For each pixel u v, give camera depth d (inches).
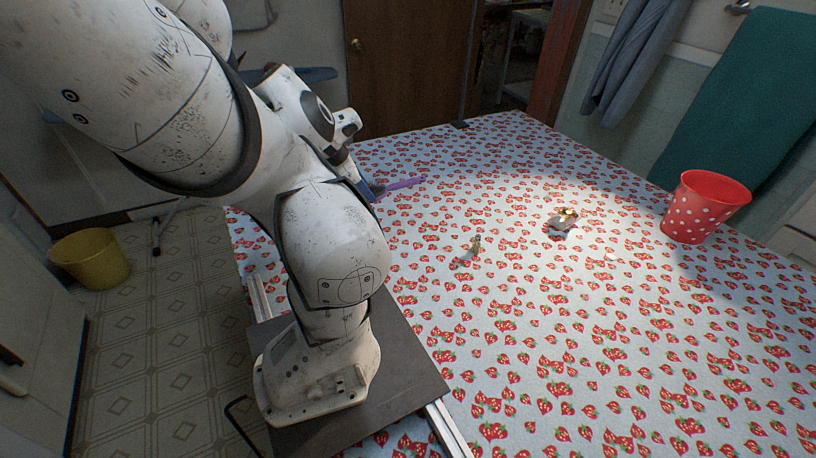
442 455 22.72
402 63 93.62
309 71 81.63
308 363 21.44
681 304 32.58
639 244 38.54
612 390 26.31
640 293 33.38
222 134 10.79
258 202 15.50
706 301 32.95
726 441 23.96
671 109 58.71
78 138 76.13
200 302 73.81
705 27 51.86
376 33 86.25
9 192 76.15
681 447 23.58
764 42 44.31
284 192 14.92
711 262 36.86
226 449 53.96
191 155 10.59
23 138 71.94
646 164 64.95
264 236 37.33
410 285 33.09
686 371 27.66
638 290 33.65
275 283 32.68
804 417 25.35
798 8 43.44
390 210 41.39
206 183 11.46
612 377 27.07
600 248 37.84
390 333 27.57
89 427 55.53
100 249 77.89
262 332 27.23
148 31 8.96
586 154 53.23
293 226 14.17
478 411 24.83
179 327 69.26
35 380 48.76
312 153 16.51
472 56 102.45
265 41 81.53
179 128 9.98
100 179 82.66
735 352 29.06
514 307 31.64
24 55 7.91
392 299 30.02
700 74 53.85
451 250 36.78
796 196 48.41
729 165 51.44
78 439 54.24
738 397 26.26
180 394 59.78
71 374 56.57
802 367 28.27
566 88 75.27
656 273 35.39
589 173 49.18
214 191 11.07
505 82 181.05
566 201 44.02
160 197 91.39
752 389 26.76
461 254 36.39
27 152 73.56
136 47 8.77
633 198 45.04
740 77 47.17
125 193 86.95
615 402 25.65
